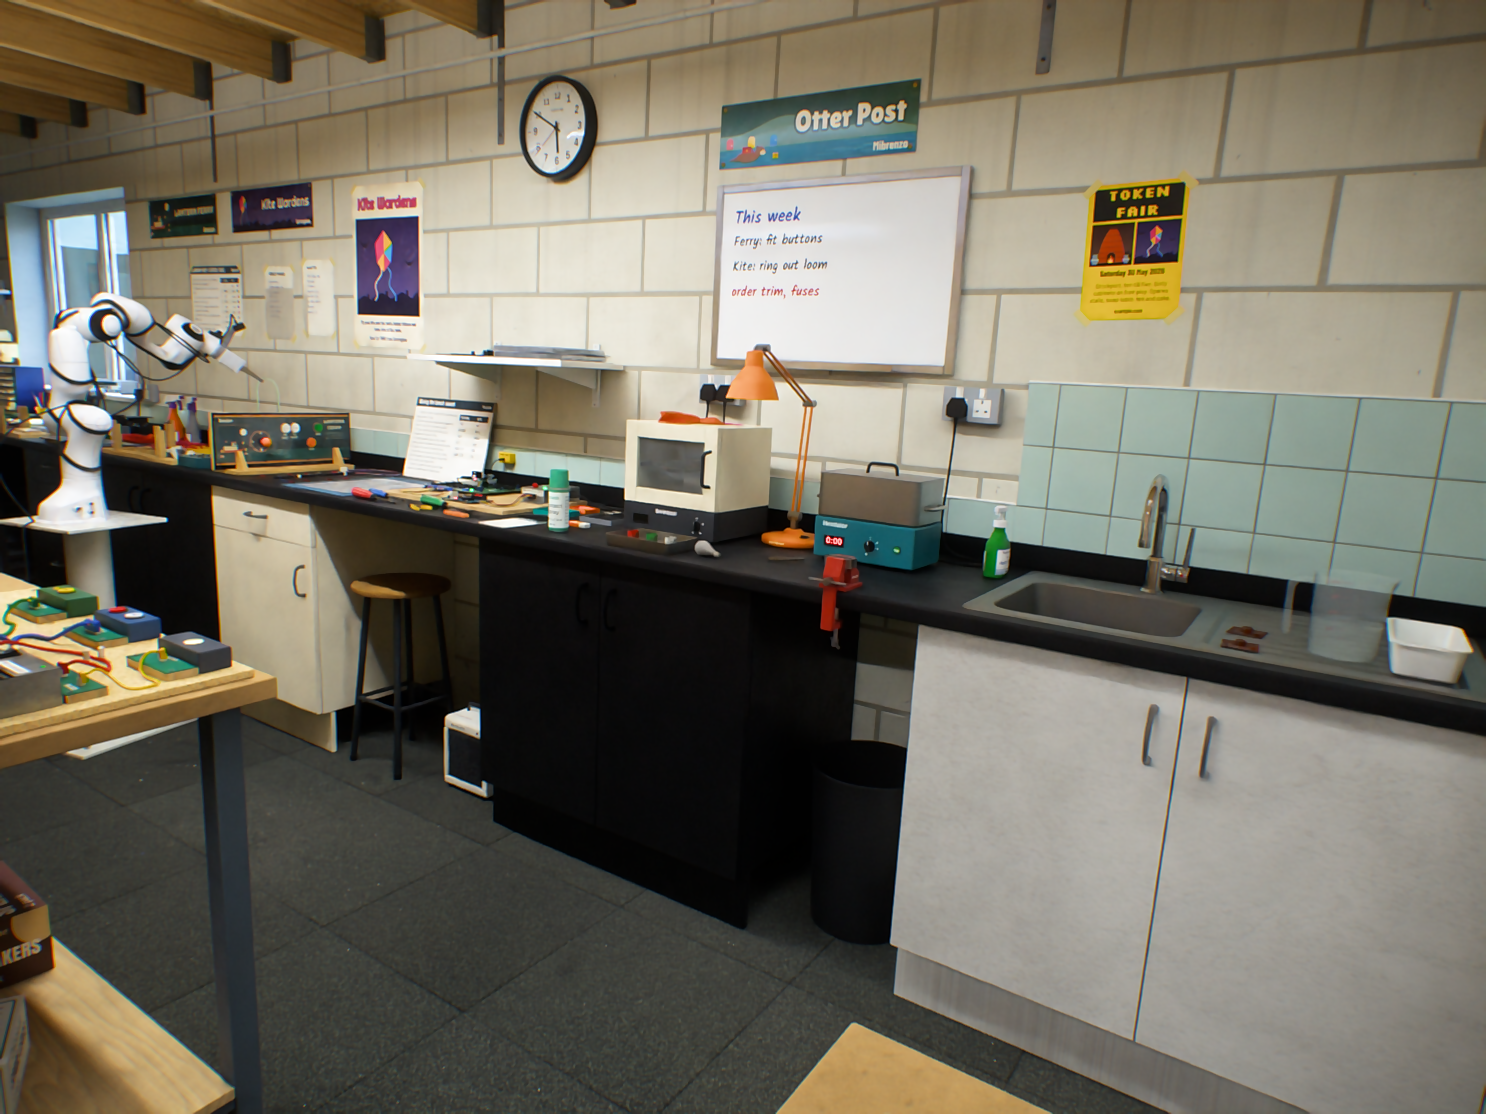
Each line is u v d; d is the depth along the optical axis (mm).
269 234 3896
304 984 2008
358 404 3716
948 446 2386
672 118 2715
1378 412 1872
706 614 2159
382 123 3412
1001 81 2195
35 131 4926
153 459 3540
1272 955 1586
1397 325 1842
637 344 2898
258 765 3066
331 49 3518
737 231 2631
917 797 1920
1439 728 1414
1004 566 2148
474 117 3152
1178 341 2061
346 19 3244
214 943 1331
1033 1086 1821
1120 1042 1804
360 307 3623
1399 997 1490
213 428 3248
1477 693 1439
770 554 2303
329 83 3551
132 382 5078
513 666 2551
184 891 2330
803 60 2463
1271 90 1905
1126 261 2096
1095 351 2159
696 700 2210
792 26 2469
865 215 2413
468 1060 1813
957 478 2385
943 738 1870
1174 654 1592
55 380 3032
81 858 2455
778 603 2190
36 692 1075
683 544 2263
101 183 4613
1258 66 1912
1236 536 2042
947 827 1891
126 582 3773
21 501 4888
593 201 2917
